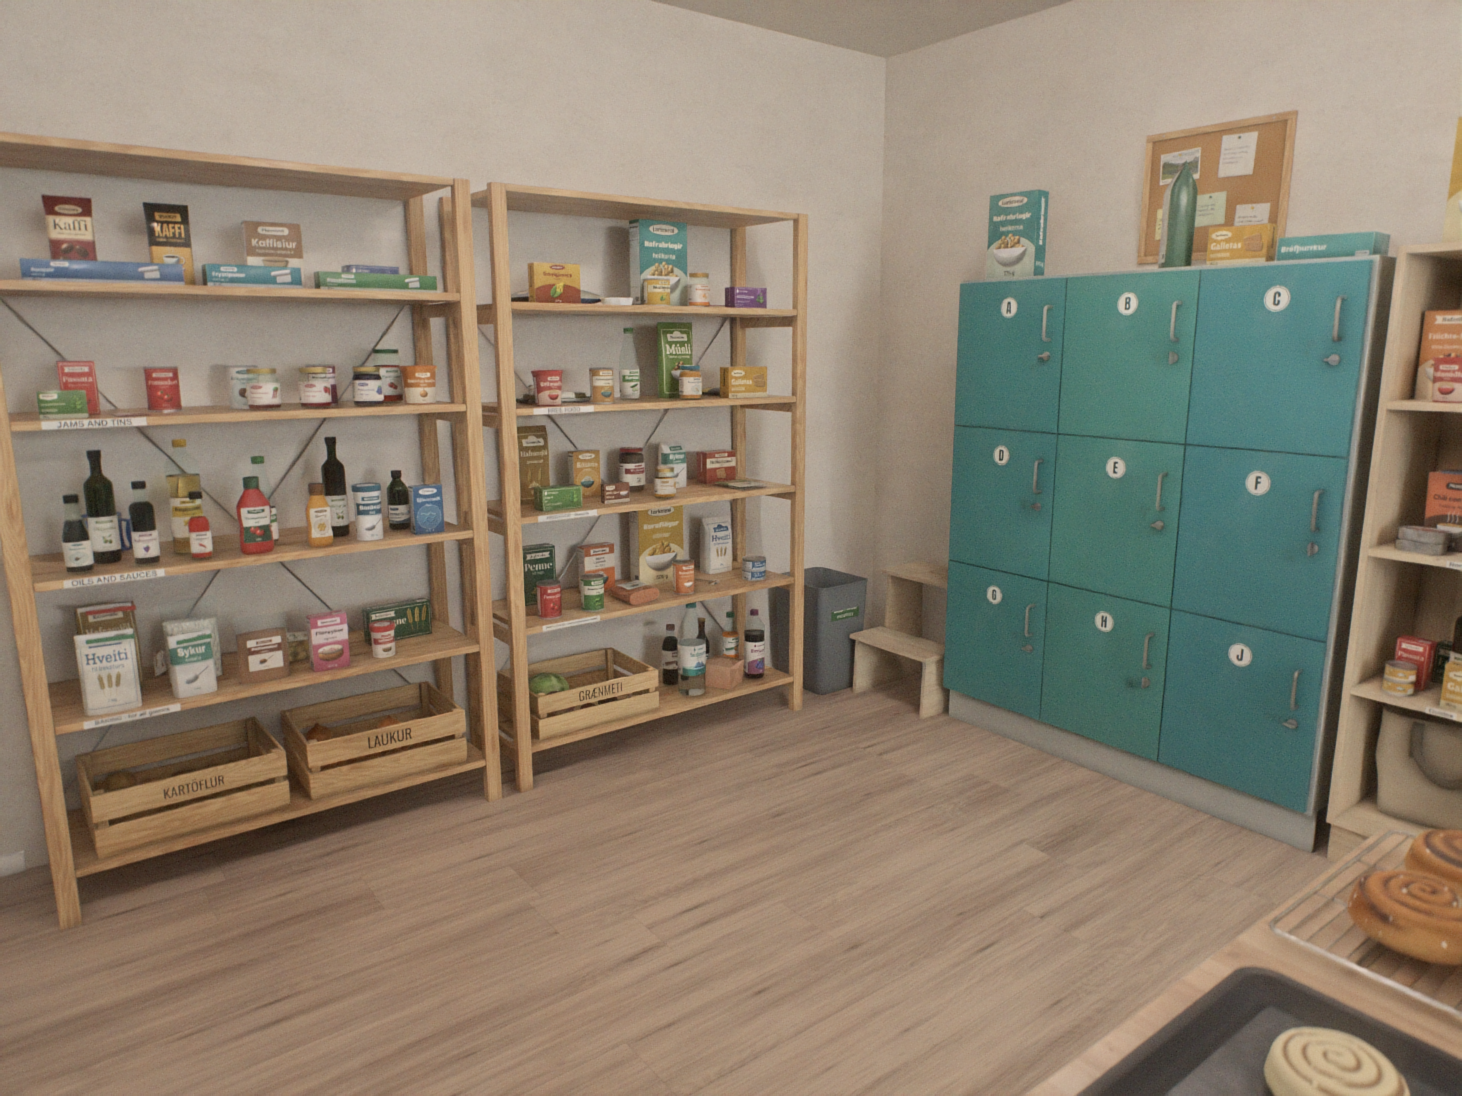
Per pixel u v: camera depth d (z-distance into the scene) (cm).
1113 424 293.9
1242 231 267.5
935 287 395.6
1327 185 279.7
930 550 414.8
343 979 216.0
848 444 422.3
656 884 253.6
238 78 263.1
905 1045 195.6
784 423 398.5
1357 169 273.3
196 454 270.7
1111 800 299.8
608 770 321.1
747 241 373.3
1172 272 274.1
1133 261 328.2
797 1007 206.7
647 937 231.1
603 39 325.0
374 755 283.4
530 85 312.3
